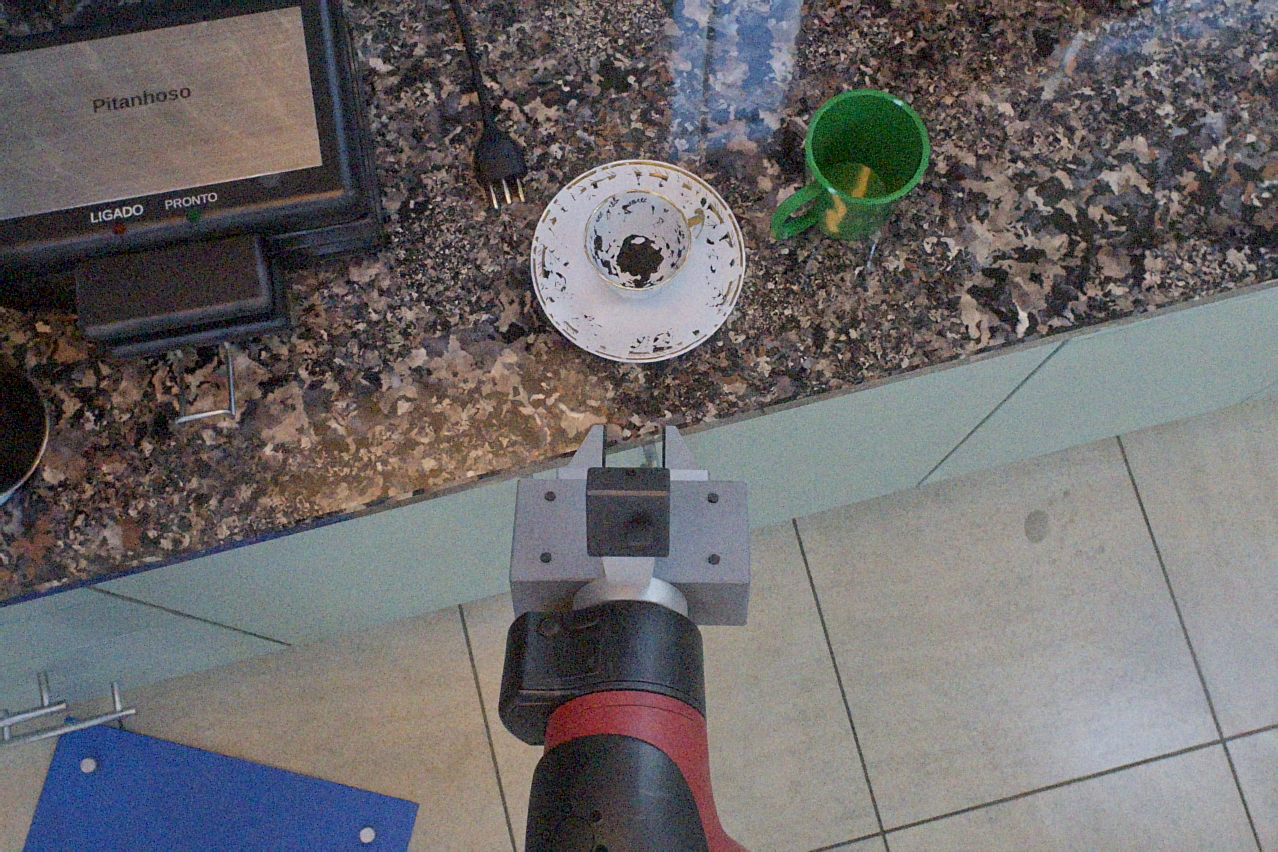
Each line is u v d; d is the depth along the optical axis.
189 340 0.908
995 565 1.821
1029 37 1.008
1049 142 0.989
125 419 0.941
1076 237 0.972
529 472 0.953
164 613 1.272
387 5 1.014
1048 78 1.001
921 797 1.752
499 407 0.943
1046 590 1.813
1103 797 1.752
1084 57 1.005
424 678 1.786
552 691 0.705
